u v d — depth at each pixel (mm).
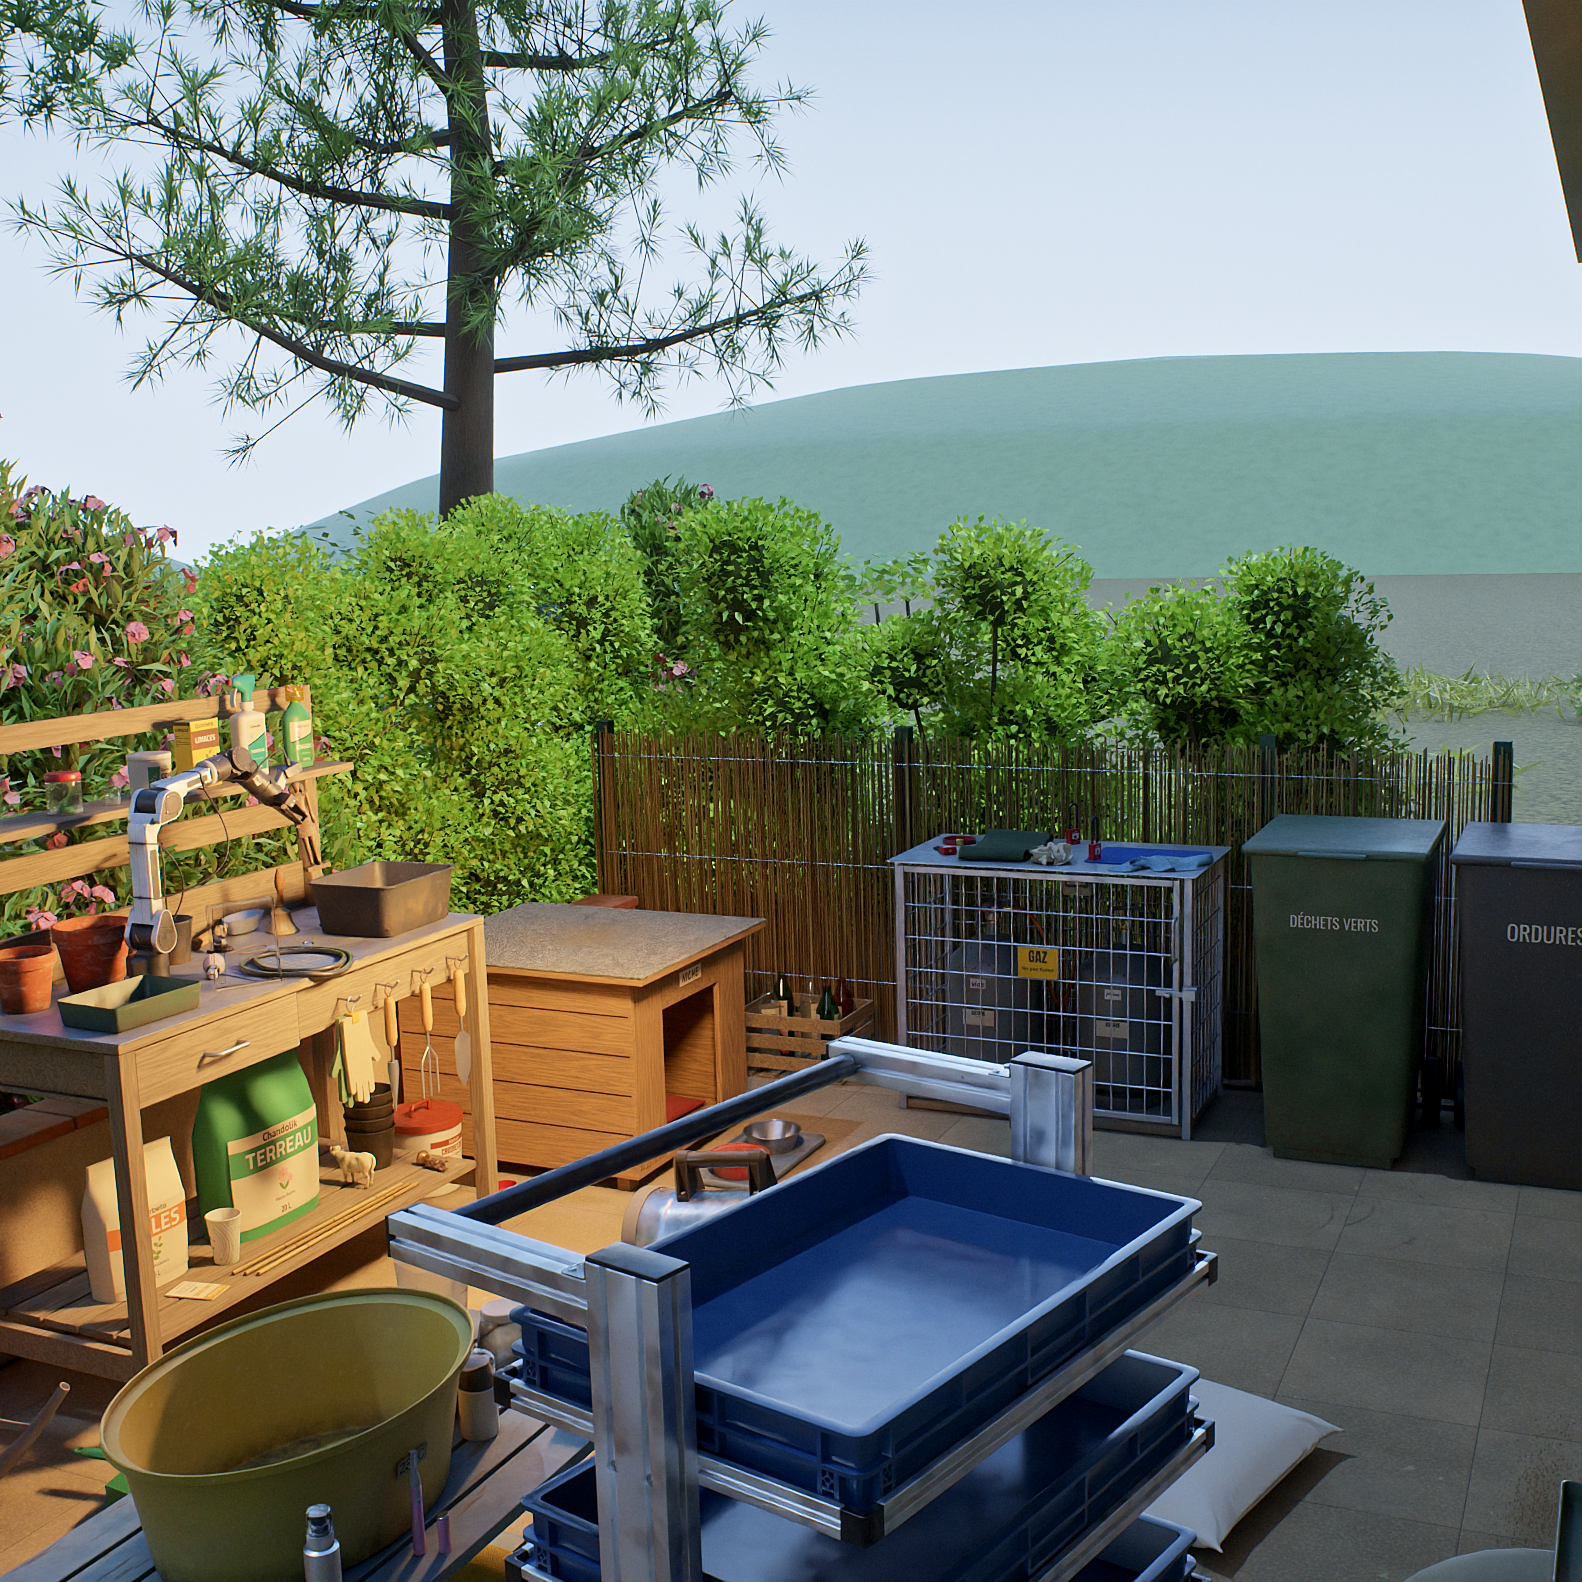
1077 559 6568
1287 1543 3158
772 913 6328
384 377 8528
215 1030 3741
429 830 6344
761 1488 1444
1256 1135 5276
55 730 3995
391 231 9477
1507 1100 4779
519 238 8179
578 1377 1579
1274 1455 3298
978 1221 1984
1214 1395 3447
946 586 6235
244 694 4432
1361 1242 4471
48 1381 3904
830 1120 5531
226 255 7227
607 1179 5077
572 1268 1499
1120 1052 5290
